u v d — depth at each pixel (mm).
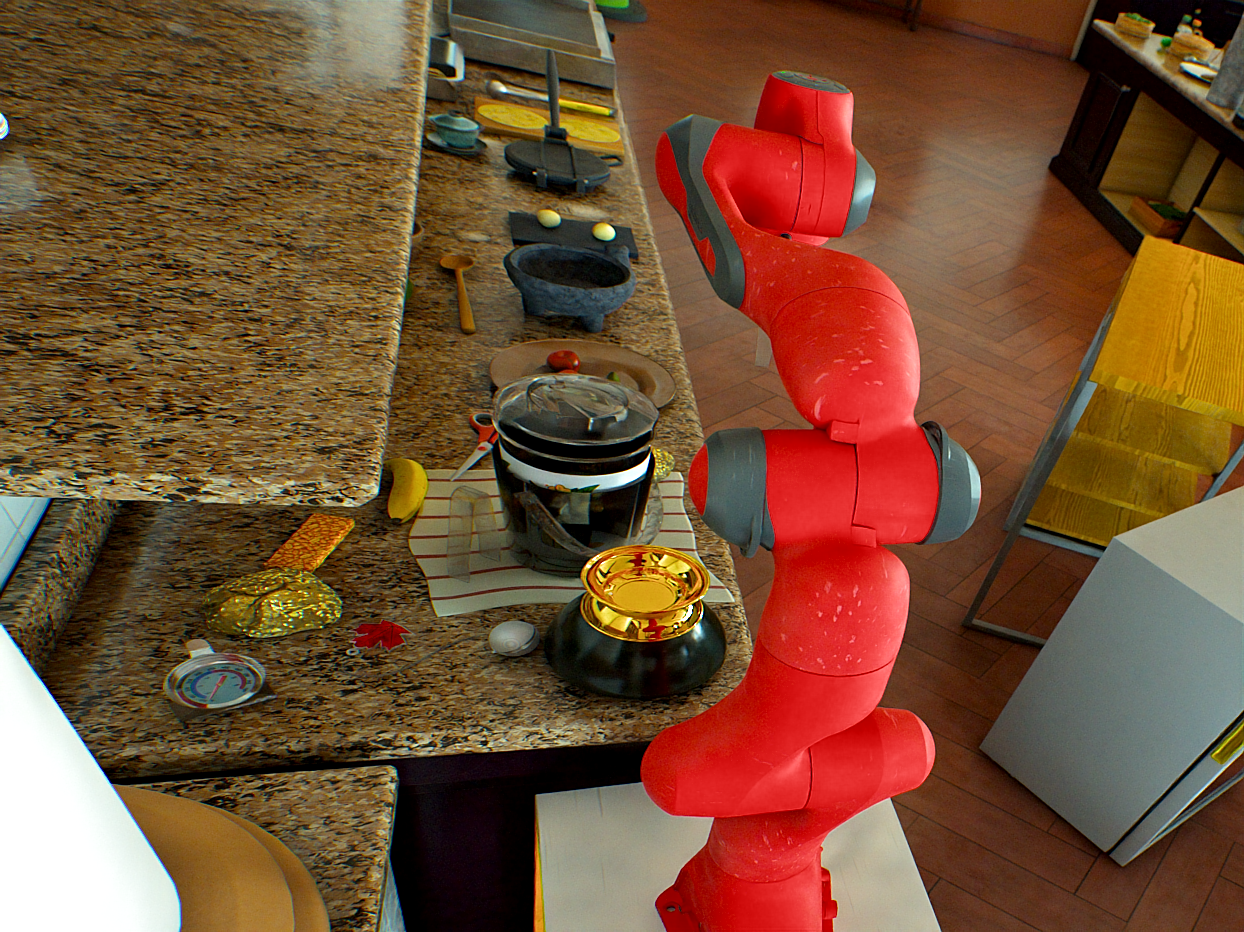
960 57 7984
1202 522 1926
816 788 891
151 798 866
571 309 1743
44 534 1080
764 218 921
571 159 2269
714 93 5706
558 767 1213
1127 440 2861
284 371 1091
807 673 773
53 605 1057
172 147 1394
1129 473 3130
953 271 4649
